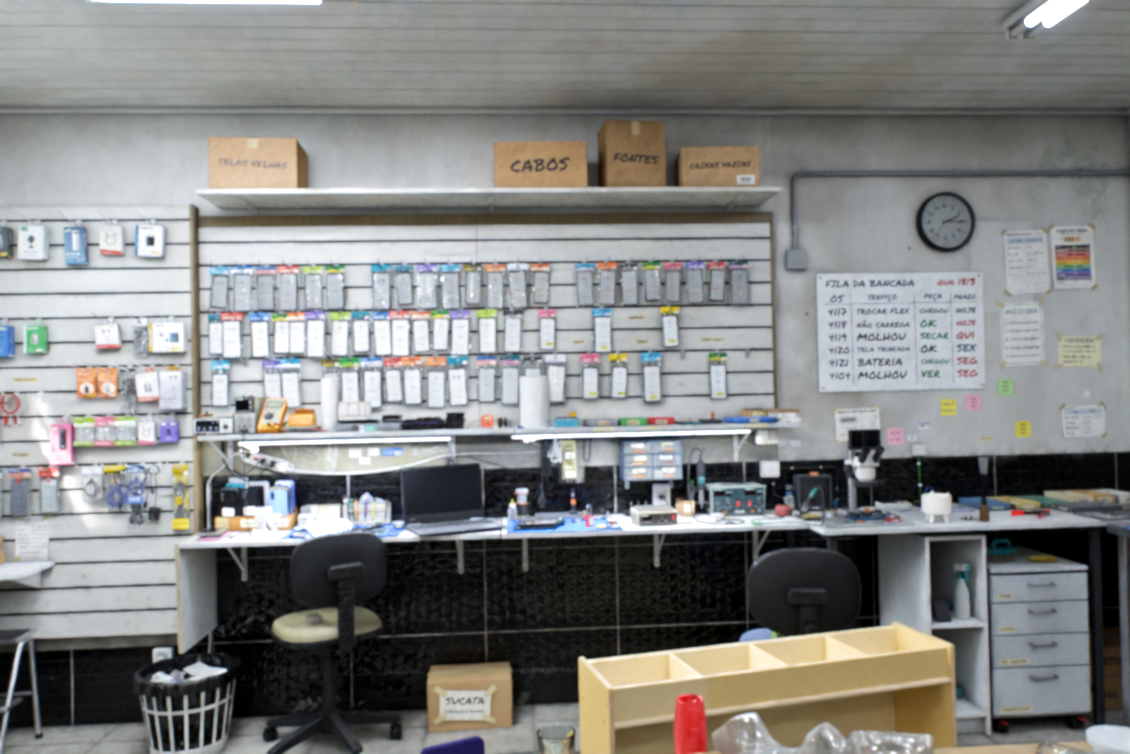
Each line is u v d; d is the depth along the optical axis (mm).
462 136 3823
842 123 3944
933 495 3503
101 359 3626
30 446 3601
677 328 3840
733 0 2803
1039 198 4003
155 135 3732
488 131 3831
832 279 3923
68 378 3615
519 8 2829
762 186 3914
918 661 2412
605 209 3863
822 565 2959
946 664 2438
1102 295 4018
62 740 3514
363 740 3451
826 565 2959
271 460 3710
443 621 3781
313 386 3745
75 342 3636
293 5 2774
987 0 2842
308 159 3775
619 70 3397
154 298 3644
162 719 3259
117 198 3717
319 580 3162
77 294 3640
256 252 3737
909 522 3377
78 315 3622
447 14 2863
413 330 3778
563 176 3564
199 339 3709
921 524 3394
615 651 3830
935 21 2998
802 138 3930
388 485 3773
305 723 3313
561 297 3825
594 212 3859
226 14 2830
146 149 3728
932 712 2503
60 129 3705
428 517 3572
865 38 3132
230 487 3624
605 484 3838
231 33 2978
